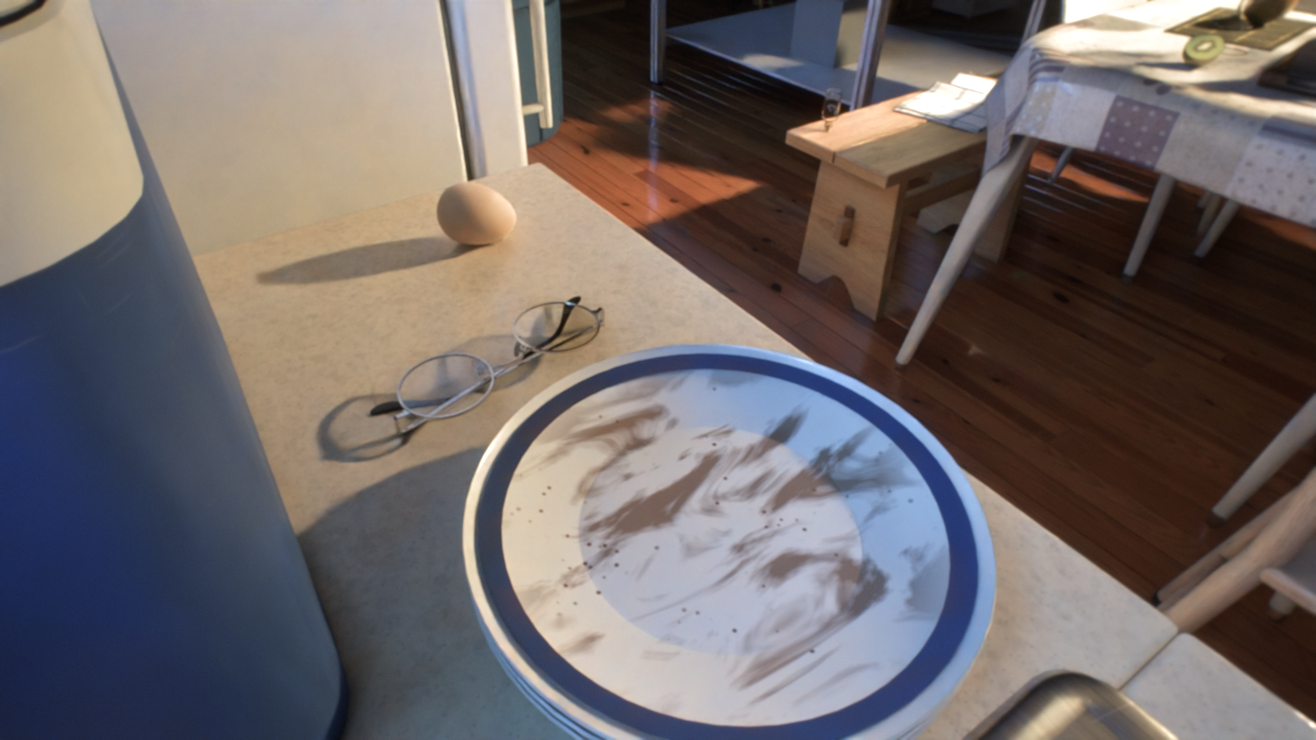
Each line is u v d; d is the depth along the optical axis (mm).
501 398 405
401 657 287
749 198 2565
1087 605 298
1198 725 260
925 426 1664
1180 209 2437
